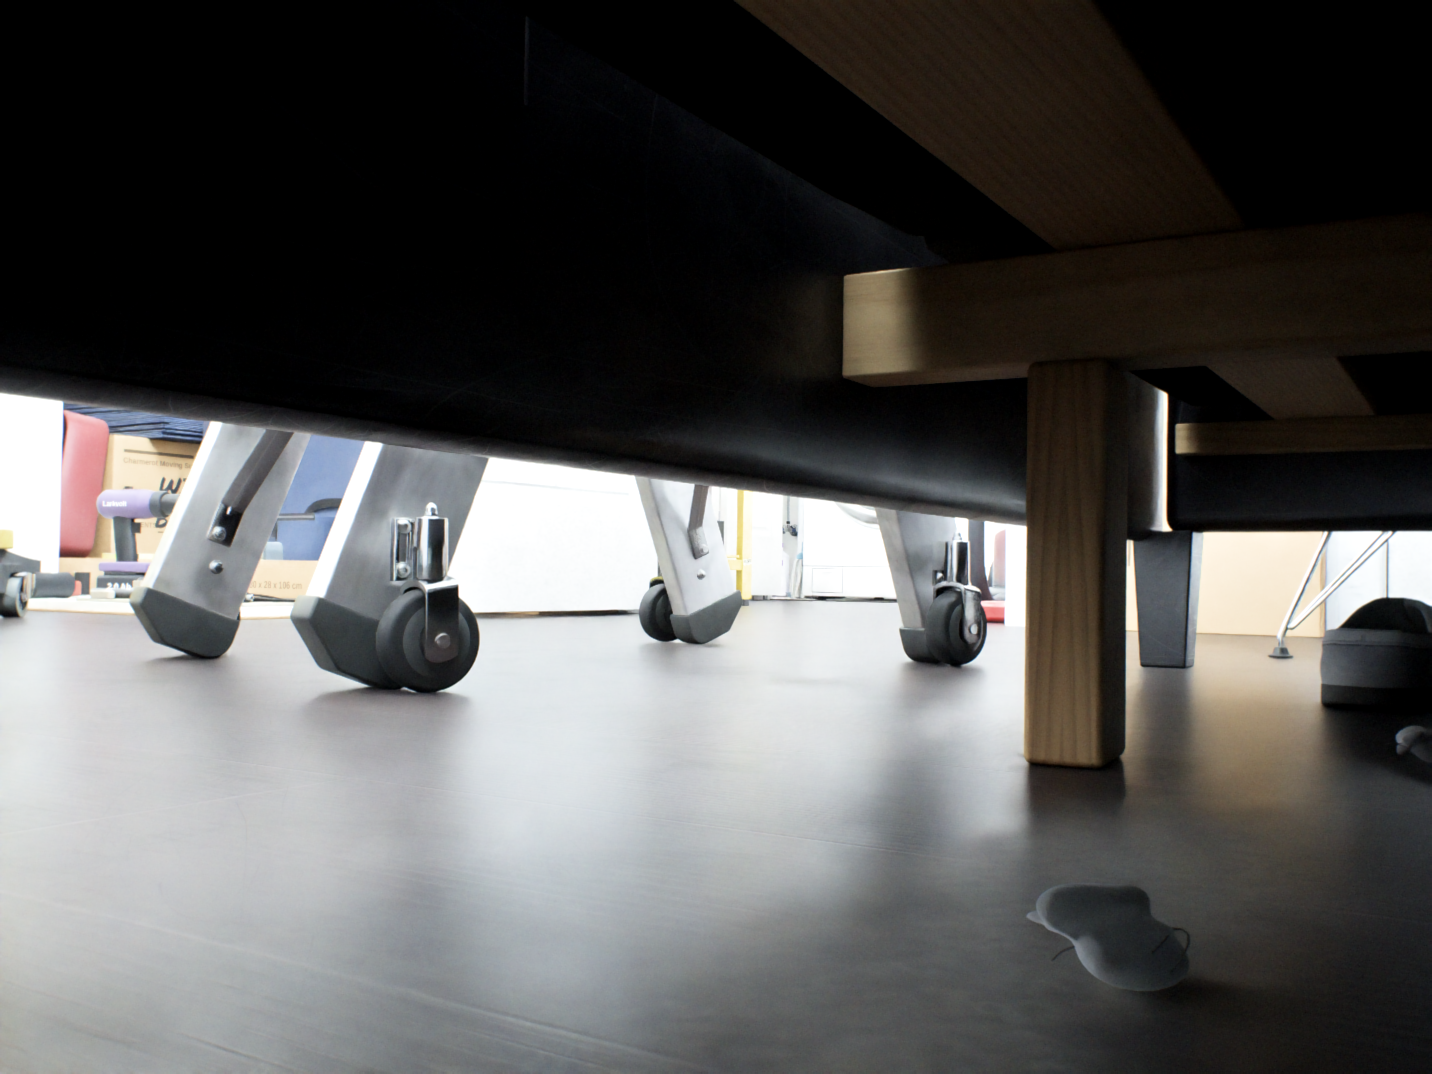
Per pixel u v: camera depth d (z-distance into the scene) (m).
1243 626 2.229
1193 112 0.487
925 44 0.397
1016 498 0.966
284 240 0.379
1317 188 0.601
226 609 1.273
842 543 4.916
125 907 0.335
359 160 0.403
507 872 0.381
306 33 0.385
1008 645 1.754
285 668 1.149
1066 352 0.637
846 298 0.699
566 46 0.493
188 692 0.915
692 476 0.589
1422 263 0.559
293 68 0.381
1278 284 0.589
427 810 0.478
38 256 0.316
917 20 0.380
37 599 2.547
